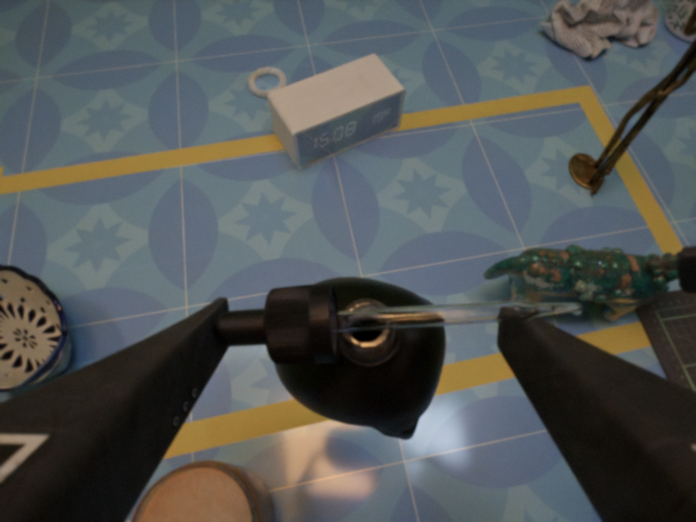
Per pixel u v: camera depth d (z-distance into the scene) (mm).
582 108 624
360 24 695
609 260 413
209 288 495
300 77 642
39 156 572
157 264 507
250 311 141
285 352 133
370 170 571
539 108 623
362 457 422
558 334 123
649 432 79
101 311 482
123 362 107
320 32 686
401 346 158
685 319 484
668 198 558
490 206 549
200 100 620
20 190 549
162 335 124
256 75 632
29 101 614
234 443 425
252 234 526
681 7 669
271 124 602
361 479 413
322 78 547
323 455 422
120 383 97
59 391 93
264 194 552
